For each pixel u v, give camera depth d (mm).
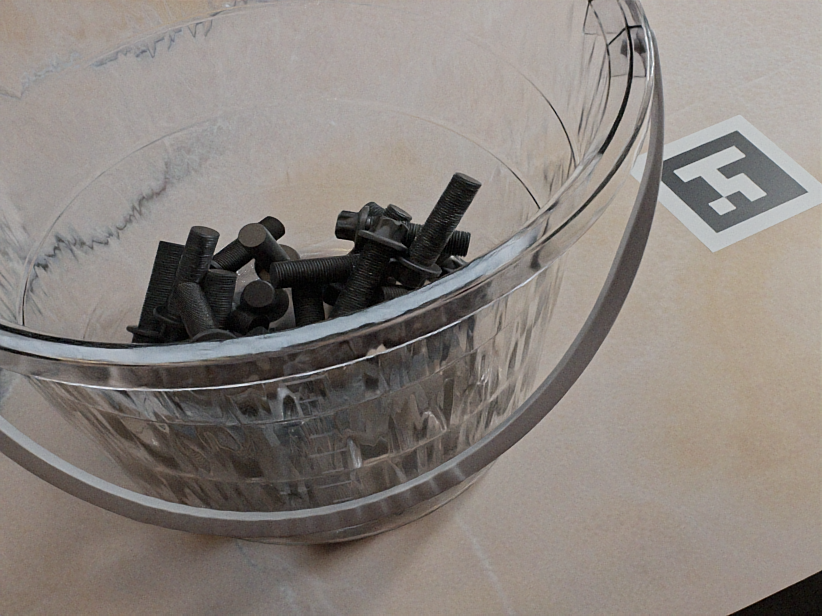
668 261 692
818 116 762
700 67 798
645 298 676
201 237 620
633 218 462
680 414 626
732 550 574
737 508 588
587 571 572
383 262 621
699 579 565
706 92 782
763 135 753
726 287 677
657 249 698
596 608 560
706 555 573
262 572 583
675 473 603
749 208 714
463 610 564
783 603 1271
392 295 625
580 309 674
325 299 665
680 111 771
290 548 590
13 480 625
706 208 716
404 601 569
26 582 585
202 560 589
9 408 655
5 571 590
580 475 607
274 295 612
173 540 597
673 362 647
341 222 637
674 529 583
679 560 573
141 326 652
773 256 689
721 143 750
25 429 645
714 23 828
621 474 605
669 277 684
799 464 601
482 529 591
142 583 582
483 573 575
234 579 581
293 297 639
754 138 752
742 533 579
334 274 628
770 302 668
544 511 595
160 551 593
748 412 623
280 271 618
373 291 633
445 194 614
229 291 629
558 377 459
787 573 564
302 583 578
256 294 609
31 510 612
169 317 635
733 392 632
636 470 606
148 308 651
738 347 650
